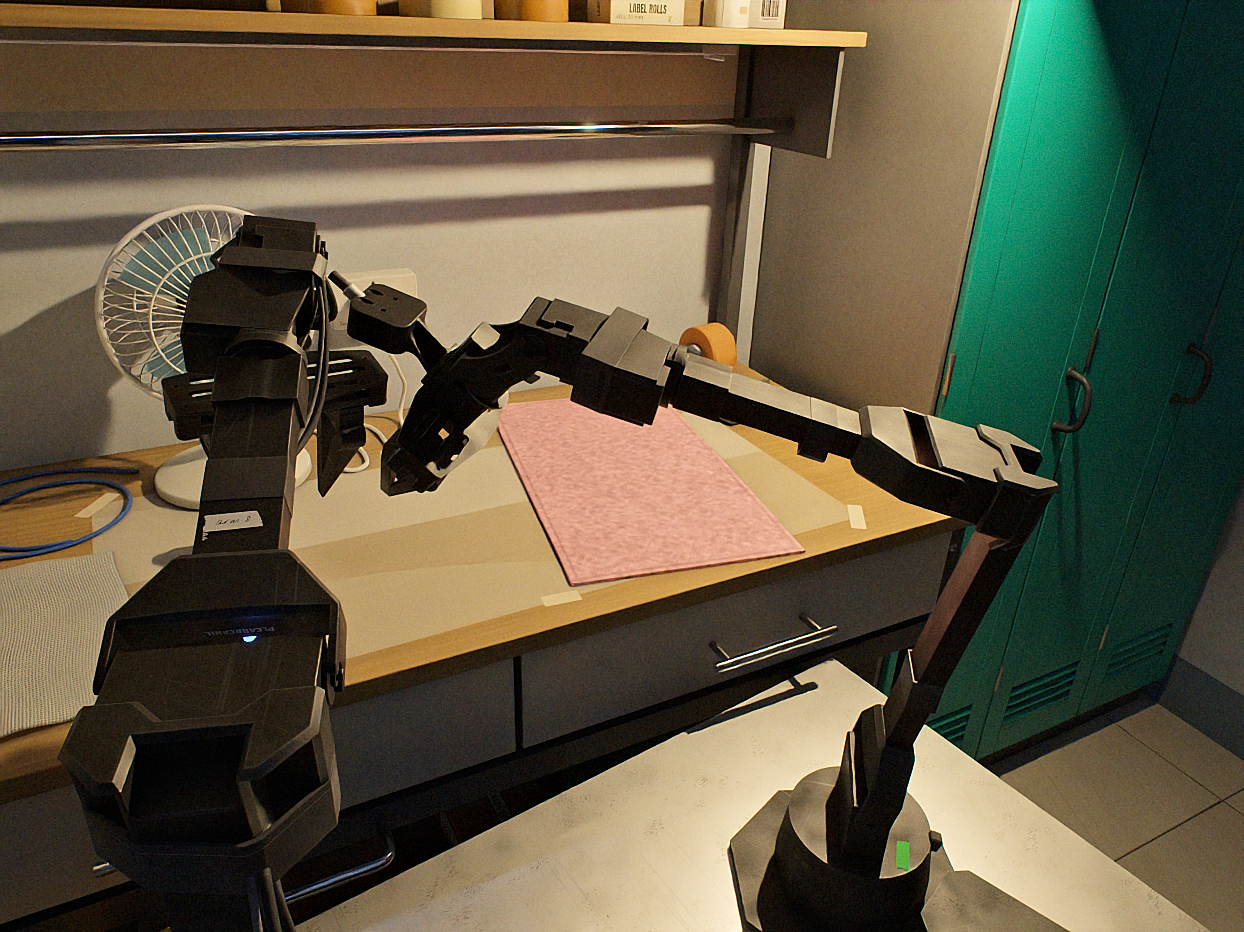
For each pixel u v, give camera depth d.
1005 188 1.130
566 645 0.914
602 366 0.593
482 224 1.304
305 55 1.111
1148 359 1.435
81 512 1.054
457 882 0.807
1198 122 1.250
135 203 1.093
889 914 0.747
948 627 0.660
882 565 1.102
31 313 1.090
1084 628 1.712
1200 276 1.406
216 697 0.374
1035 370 1.312
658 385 0.592
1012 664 1.640
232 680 0.382
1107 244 1.268
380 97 1.170
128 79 1.038
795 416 0.610
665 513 1.088
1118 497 1.569
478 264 1.327
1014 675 1.661
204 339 0.502
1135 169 1.229
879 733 0.728
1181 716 1.989
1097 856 0.855
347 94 1.151
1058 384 1.352
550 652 0.907
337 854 1.301
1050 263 1.229
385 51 1.150
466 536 1.033
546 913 0.782
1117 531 1.617
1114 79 1.139
